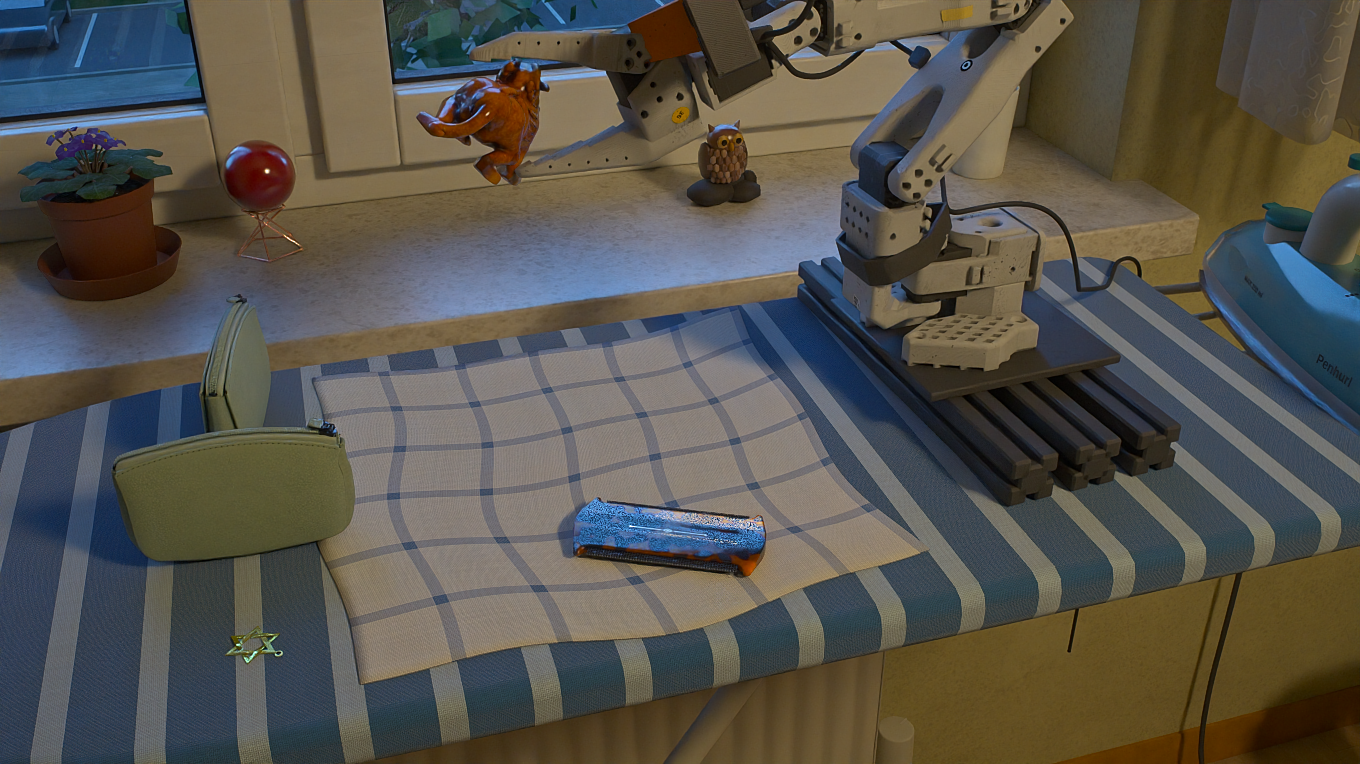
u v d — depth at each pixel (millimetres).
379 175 1212
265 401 822
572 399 851
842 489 761
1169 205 1203
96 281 1028
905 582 688
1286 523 732
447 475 776
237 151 1074
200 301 1045
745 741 1337
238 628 660
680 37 655
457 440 809
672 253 1117
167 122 1114
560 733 1260
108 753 586
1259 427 817
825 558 703
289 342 987
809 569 696
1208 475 772
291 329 1002
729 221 1176
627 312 1057
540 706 628
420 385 867
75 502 755
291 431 683
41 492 764
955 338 809
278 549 713
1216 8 1195
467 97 646
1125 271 1014
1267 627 1662
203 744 592
